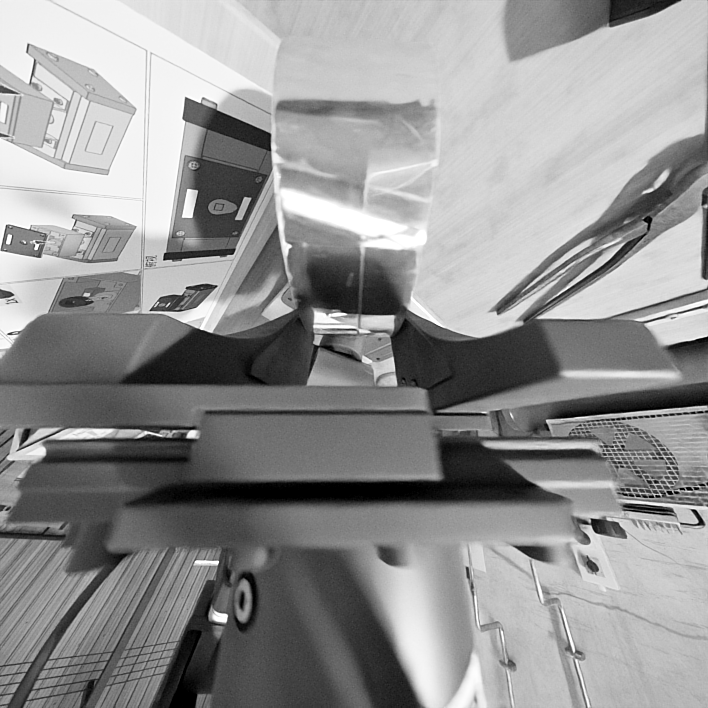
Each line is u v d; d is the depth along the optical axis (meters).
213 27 0.093
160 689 0.151
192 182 0.148
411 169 0.064
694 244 0.192
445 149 0.169
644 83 0.131
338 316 0.097
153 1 0.080
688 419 0.860
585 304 0.257
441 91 0.146
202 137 0.127
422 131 0.062
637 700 0.856
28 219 0.117
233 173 0.159
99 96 0.093
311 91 0.061
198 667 0.169
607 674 0.923
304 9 0.130
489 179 0.179
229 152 0.144
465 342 0.054
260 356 0.064
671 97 0.134
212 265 0.245
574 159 0.162
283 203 0.066
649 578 0.969
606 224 0.191
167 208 0.155
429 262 0.246
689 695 0.800
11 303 0.154
